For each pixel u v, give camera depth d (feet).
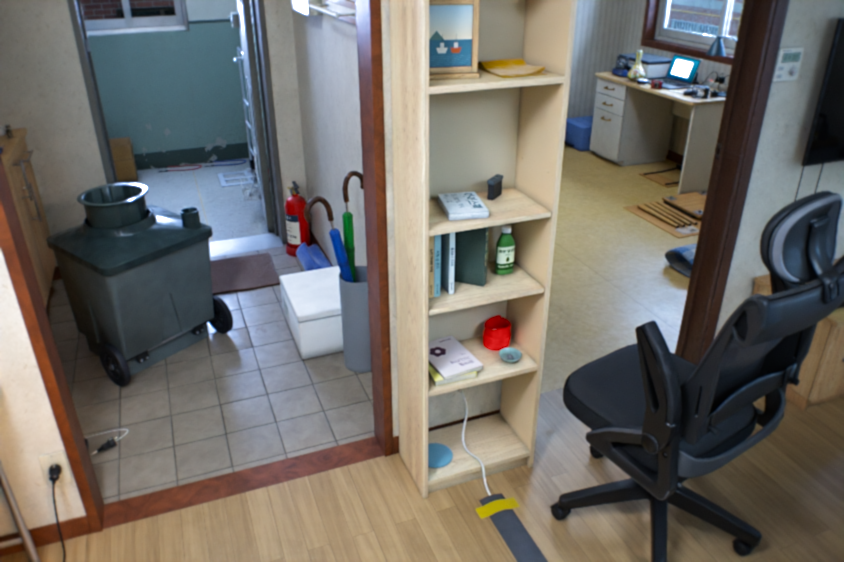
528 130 6.809
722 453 6.374
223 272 12.898
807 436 8.637
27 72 11.082
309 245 13.682
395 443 8.326
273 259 13.448
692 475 5.880
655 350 5.416
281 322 11.260
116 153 17.256
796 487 7.834
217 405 9.280
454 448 8.110
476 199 6.740
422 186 5.992
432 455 7.969
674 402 5.422
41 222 11.537
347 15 8.344
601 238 14.330
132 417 9.035
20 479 6.697
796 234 4.996
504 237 7.113
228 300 11.943
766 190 8.865
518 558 6.958
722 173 8.726
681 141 18.793
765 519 7.406
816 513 7.473
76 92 11.481
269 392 9.535
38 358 6.221
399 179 6.562
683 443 6.195
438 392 7.102
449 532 7.284
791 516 7.440
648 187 17.220
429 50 5.858
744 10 7.951
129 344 9.525
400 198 6.633
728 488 7.834
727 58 16.729
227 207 16.031
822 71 8.329
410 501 7.689
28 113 11.345
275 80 12.626
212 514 7.513
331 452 8.426
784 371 6.279
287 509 7.582
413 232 6.438
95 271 8.855
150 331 9.741
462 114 6.710
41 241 11.264
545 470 8.127
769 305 4.823
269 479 8.005
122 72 17.449
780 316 4.931
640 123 18.358
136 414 9.092
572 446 8.507
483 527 7.344
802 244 5.081
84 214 12.385
